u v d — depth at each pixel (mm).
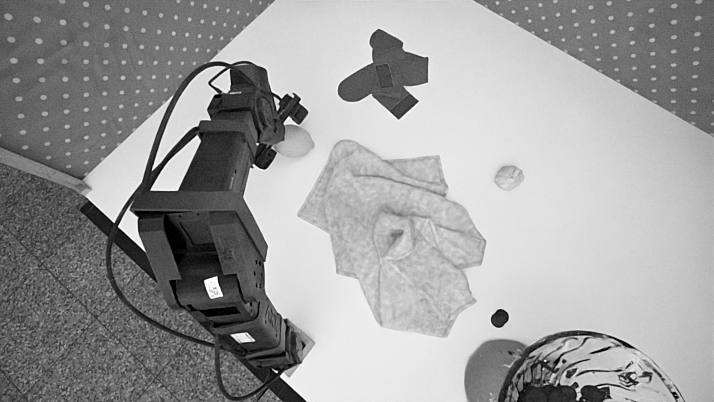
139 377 1395
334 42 851
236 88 502
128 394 1376
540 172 745
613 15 707
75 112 641
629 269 683
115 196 734
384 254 662
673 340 644
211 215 280
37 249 1552
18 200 1622
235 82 514
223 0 759
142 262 695
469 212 719
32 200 1622
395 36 855
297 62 834
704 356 635
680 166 748
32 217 1597
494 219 715
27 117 579
